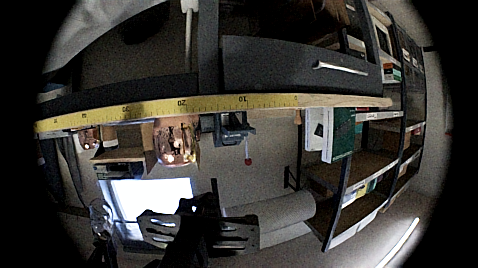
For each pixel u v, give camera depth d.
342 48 0.653
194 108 0.251
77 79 0.661
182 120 0.295
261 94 0.278
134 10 0.159
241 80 0.278
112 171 0.625
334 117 0.370
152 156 0.692
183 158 0.297
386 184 1.359
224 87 0.273
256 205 0.790
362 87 0.367
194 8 0.286
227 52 0.265
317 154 1.254
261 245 1.245
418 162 1.395
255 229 0.148
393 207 1.303
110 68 0.767
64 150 0.621
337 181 0.910
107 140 0.428
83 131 0.381
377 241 0.936
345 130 0.395
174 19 0.841
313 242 1.226
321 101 0.315
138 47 0.806
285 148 1.160
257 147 1.100
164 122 0.279
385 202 1.011
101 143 0.708
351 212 1.065
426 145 1.267
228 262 1.092
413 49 1.067
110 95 0.234
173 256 0.102
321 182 0.924
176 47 0.878
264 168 1.135
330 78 0.330
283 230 1.282
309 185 1.278
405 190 1.379
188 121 0.308
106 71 0.761
